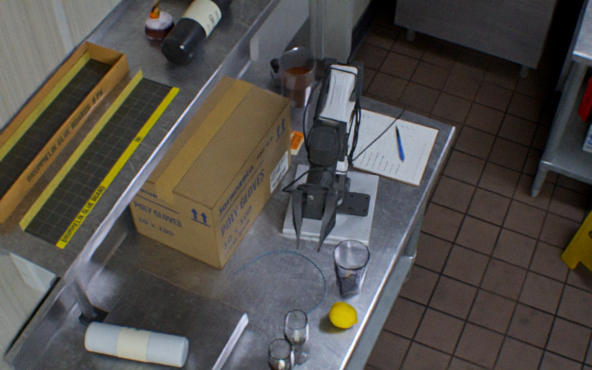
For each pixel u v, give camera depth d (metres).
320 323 1.899
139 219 2.004
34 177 1.442
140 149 1.504
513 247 3.060
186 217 1.870
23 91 1.524
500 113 3.513
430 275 2.984
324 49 3.692
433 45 3.796
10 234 1.379
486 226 3.124
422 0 3.462
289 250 2.033
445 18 3.480
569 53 3.283
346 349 1.855
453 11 3.430
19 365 1.755
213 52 1.674
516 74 3.673
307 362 1.834
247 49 2.419
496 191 3.235
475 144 3.397
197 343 1.792
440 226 3.127
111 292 1.952
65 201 1.424
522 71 3.633
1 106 1.473
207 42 1.694
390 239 2.053
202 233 1.892
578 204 3.189
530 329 2.829
